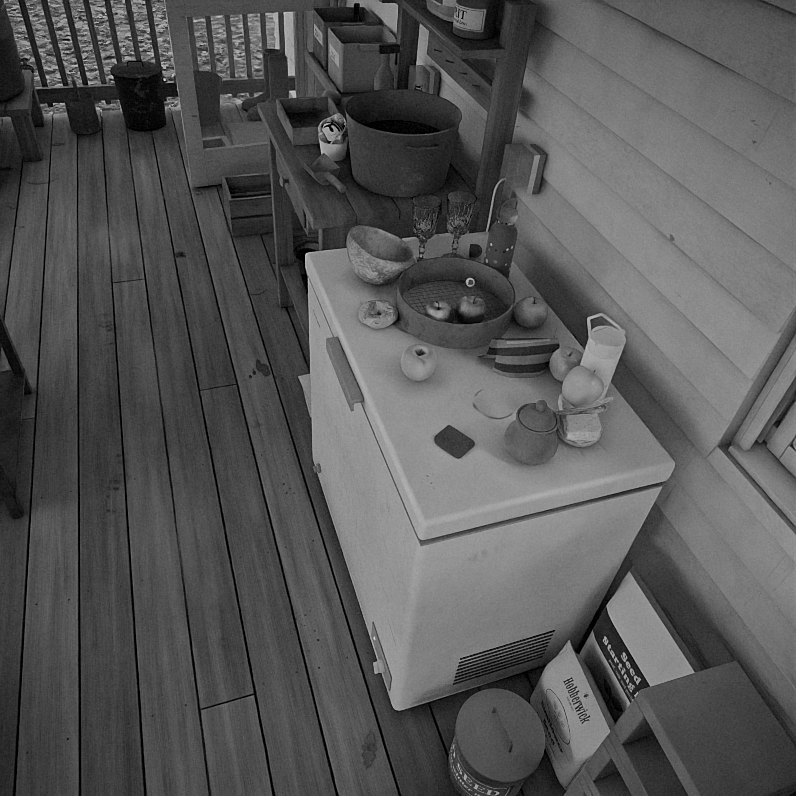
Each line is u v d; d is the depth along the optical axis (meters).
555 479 1.298
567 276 1.894
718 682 1.125
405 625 1.477
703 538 1.547
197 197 3.718
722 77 1.277
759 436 1.455
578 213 1.801
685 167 1.398
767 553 1.373
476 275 1.731
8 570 2.026
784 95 1.149
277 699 1.805
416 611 1.421
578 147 1.736
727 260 1.336
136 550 2.104
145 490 2.271
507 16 1.709
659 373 1.594
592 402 1.325
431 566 1.312
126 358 2.737
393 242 1.751
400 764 1.709
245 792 1.642
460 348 1.561
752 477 1.403
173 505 2.258
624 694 1.595
